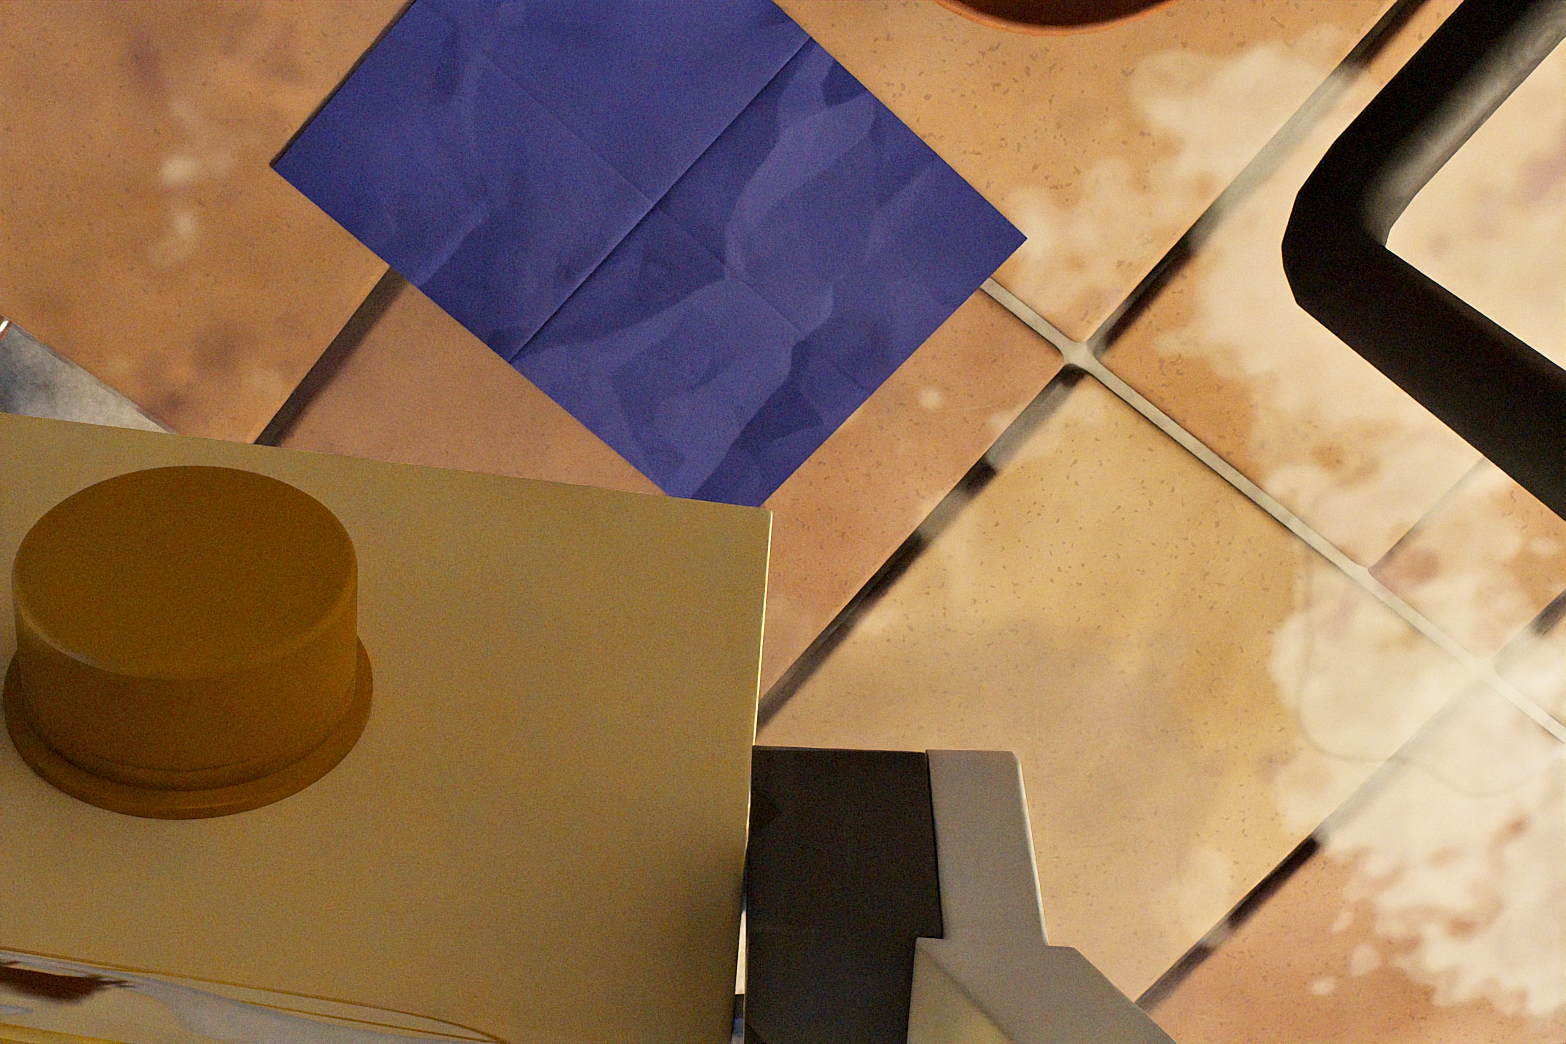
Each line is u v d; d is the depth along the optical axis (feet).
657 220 2.025
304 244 2.027
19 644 0.430
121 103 1.968
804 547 2.169
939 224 2.036
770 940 0.353
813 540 2.166
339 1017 0.362
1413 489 2.164
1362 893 2.355
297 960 0.392
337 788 0.430
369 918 0.401
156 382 2.073
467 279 2.042
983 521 2.163
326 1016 0.361
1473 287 2.081
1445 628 2.233
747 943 0.370
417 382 2.085
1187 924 2.364
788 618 2.200
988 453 2.153
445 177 2.002
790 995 0.358
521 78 1.968
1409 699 2.261
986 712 2.250
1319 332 2.094
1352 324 0.948
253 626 0.417
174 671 0.406
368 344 2.068
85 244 2.020
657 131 1.991
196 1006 0.351
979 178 2.023
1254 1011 2.413
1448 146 1.015
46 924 0.397
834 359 2.086
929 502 2.154
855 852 0.365
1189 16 1.969
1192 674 2.240
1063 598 2.200
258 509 0.448
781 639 2.209
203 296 2.044
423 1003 0.384
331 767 0.434
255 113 1.976
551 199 2.013
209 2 1.935
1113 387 2.129
